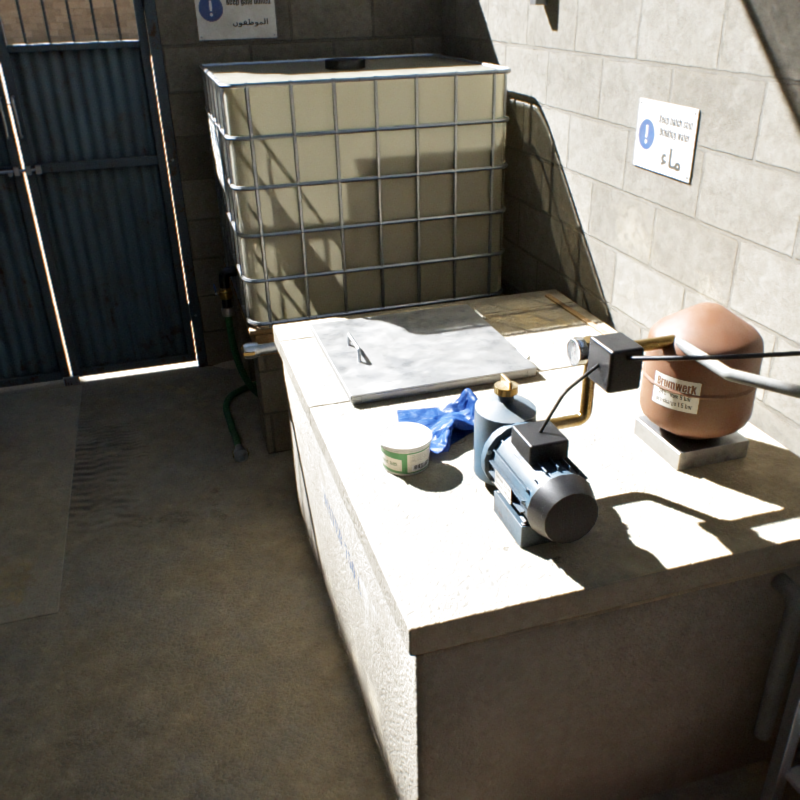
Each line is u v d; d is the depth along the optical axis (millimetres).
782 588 1778
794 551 1753
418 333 2728
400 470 1988
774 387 1680
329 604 2698
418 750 1719
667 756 1984
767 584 1808
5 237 3899
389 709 1956
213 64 3713
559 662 1715
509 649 1652
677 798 2031
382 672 1970
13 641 2576
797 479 1946
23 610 2698
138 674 2440
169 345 4363
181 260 4162
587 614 1681
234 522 3126
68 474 3455
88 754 2187
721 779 2077
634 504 1868
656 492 1910
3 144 3717
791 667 1975
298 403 2712
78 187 3889
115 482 3400
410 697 1697
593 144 2816
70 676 2439
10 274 3974
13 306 4038
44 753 2193
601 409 2286
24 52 3591
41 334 4147
